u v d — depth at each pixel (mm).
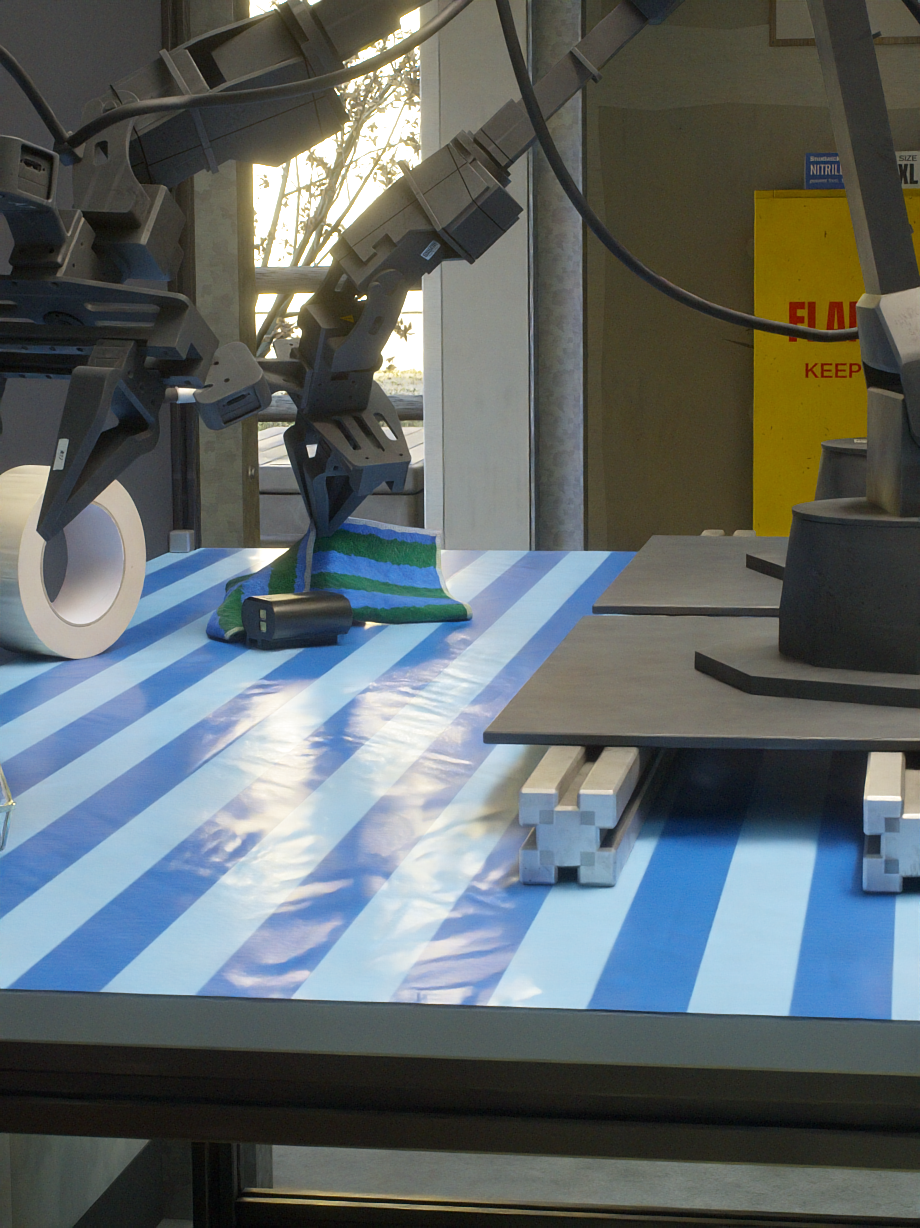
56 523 1261
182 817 1299
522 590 2102
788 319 5470
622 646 1502
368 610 1917
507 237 5498
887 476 1383
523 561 2286
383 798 1338
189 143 1344
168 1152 3010
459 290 5528
